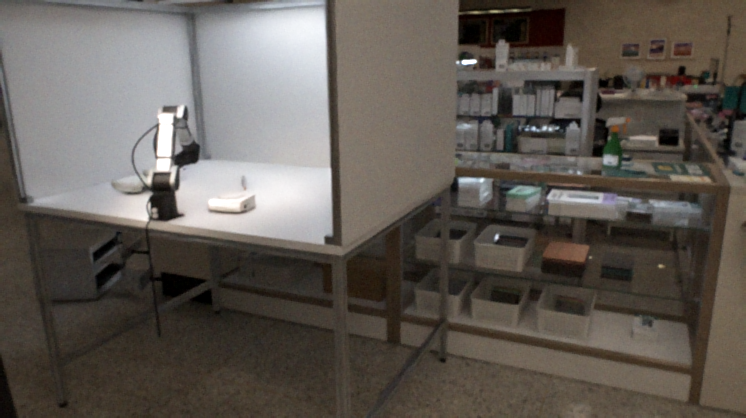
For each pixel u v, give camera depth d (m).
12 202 6.283
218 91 3.072
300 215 2.025
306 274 3.560
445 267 2.701
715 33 12.544
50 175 2.402
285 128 2.947
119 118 2.690
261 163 3.056
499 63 3.507
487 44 14.627
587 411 2.422
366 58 1.693
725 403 2.409
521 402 2.494
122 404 2.534
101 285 3.696
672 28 12.860
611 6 13.264
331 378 2.709
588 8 13.475
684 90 6.100
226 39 2.971
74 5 2.428
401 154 2.012
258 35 2.884
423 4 2.066
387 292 2.979
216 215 2.046
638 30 13.150
